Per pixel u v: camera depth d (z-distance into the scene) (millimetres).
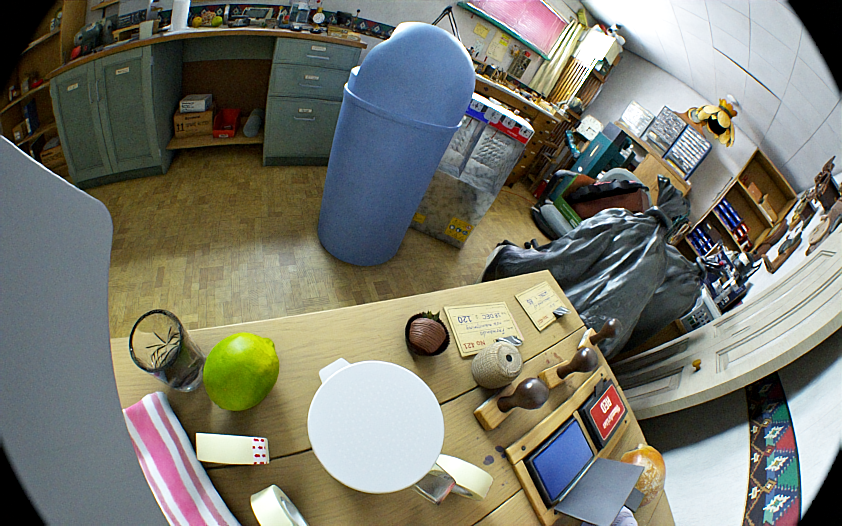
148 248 826
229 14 857
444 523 164
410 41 592
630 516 165
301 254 1181
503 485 203
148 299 717
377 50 618
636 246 509
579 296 556
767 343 249
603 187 1191
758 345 279
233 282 952
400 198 1005
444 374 267
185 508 87
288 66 1017
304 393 203
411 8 1335
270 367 168
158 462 99
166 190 1042
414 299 315
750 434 195
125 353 137
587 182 1439
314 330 244
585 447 244
